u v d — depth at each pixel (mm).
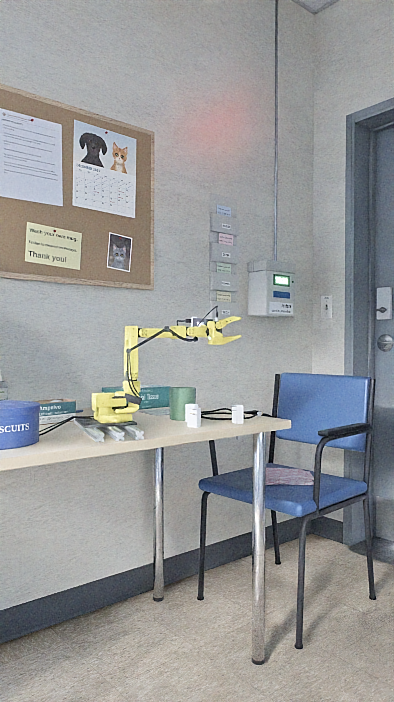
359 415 2050
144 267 2069
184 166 2214
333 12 2660
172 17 2167
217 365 2343
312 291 2762
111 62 1987
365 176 2620
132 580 2065
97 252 1937
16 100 1741
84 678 1551
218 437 1430
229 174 2378
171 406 1608
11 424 1154
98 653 1677
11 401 1289
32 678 1550
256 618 1620
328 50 2684
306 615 1919
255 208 2486
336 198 2650
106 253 1961
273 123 2559
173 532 2195
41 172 1798
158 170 2129
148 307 2105
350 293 2577
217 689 1504
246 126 2443
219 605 1990
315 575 2253
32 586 1811
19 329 1774
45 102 1807
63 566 1883
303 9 2693
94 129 1924
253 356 2487
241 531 2448
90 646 1716
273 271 2393
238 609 1960
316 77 2741
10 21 1744
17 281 1768
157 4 2118
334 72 2657
